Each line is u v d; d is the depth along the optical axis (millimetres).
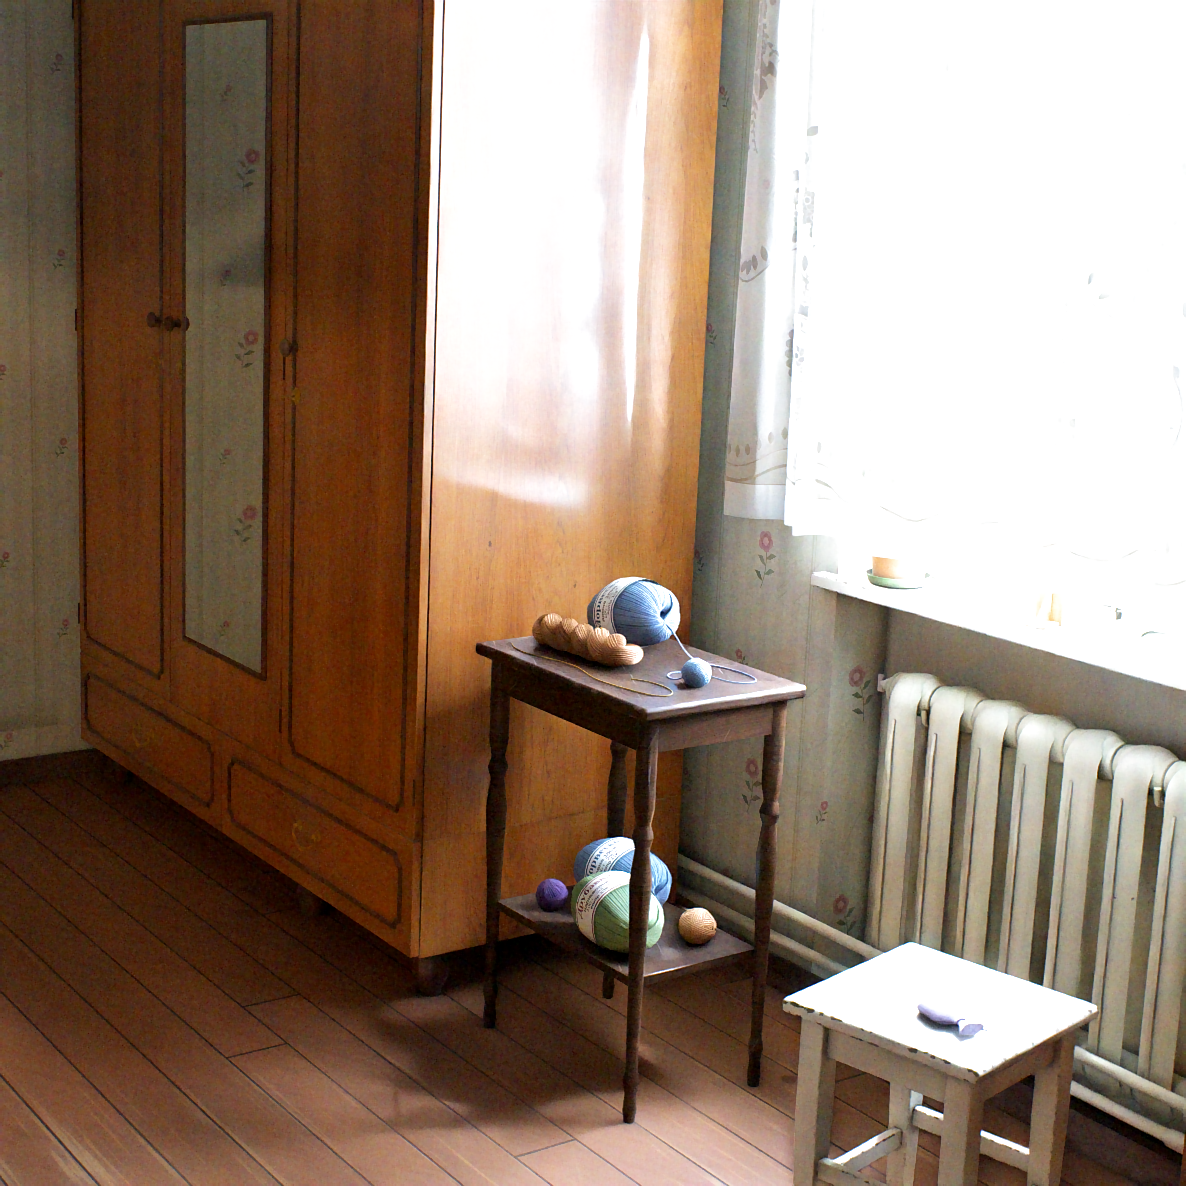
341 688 3719
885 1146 2875
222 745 4174
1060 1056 2704
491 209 3391
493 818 3472
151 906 4066
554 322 3509
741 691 3179
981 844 3334
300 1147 3102
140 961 3788
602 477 3633
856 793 3711
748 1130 3220
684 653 3414
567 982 3775
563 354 3533
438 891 3596
